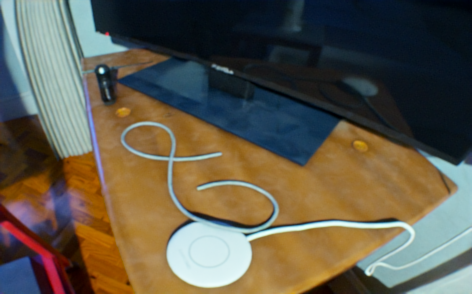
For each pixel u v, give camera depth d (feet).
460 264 1.538
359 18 1.051
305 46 1.293
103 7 1.957
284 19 1.257
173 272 0.962
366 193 1.335
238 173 1.388
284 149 1.496
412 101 1.143
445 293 1.619
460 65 0.910
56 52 3.228
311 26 1.205
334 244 1.100
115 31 2.068
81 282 2.977
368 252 1.088
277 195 1.296
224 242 1.051
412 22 0.928
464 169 1.438
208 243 1.043
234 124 1.634
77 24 3.436
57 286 2.309
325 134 1.628
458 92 0.980
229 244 1.047
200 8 1.483
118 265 3.252
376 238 1.126
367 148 1.594
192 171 1.375
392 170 1.479
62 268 2.538
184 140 1.549
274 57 1.438
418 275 1.926
